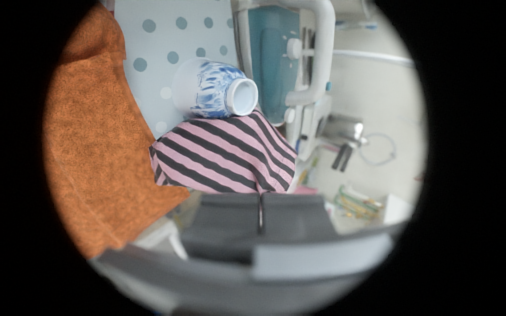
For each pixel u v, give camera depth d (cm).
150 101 16.1
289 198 5.4
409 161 60.0
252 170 14.7
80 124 10.6
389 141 67.2
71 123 9.8
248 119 14.7
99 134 12.6
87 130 11.3
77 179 11.0
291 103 25.2
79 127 10.6
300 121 70.6
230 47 20.9
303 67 53.6
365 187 88.9
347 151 57.4
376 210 78.5
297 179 86.6
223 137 14.6
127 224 17.3
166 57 15.5
